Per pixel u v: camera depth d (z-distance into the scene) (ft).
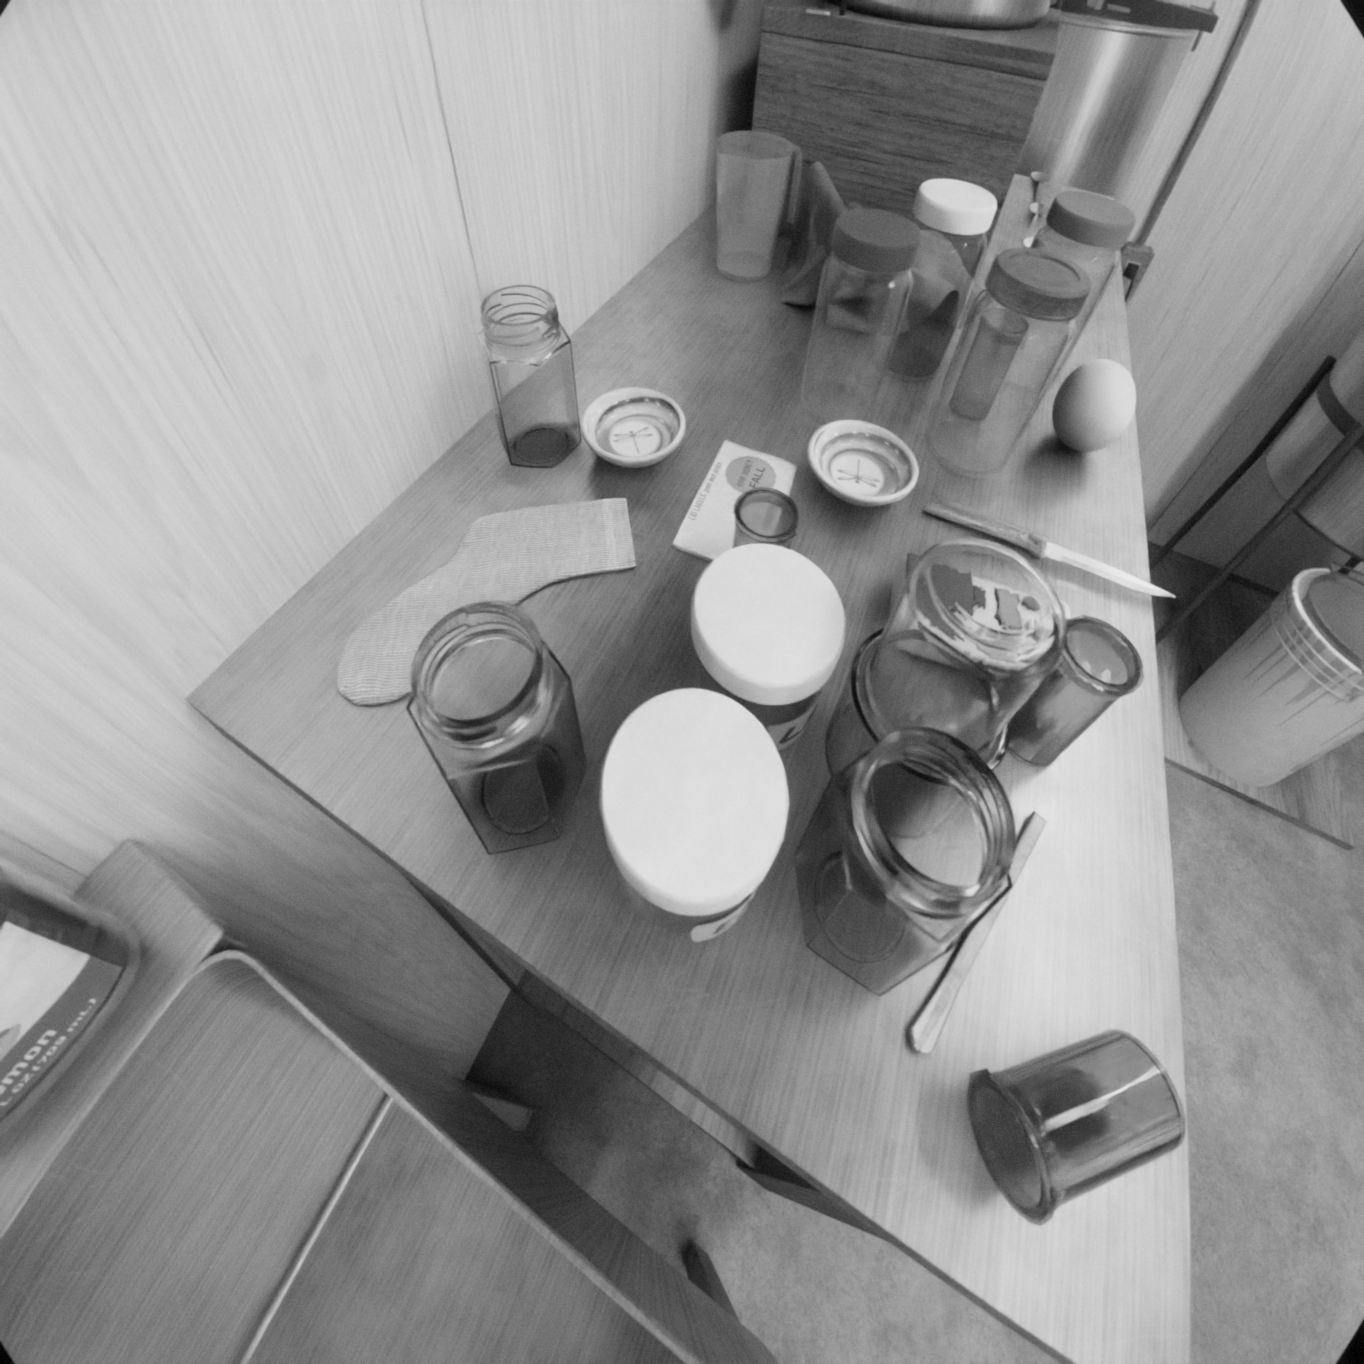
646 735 0.807
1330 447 3.665
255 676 1.141
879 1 1.919
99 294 0.802
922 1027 0.820
